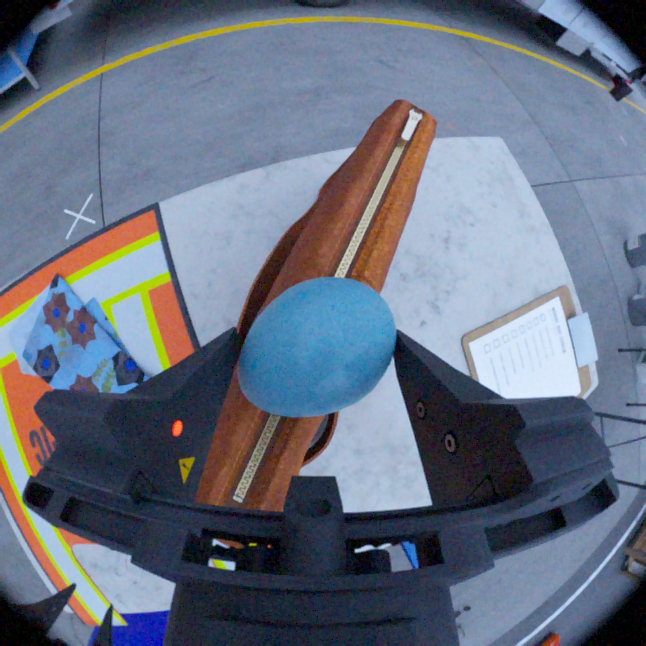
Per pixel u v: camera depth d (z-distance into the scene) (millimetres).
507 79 1609
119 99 1112
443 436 82
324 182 363
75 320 304
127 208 1055
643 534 1194
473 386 80
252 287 312
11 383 276
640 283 1562
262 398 112
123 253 327
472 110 1431
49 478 53
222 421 166
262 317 115
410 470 346
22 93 1017
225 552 58
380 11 1522
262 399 113
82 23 1158
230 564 294
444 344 374
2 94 984
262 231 359
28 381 283
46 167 1009
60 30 1122
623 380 1372
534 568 1101
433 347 372
